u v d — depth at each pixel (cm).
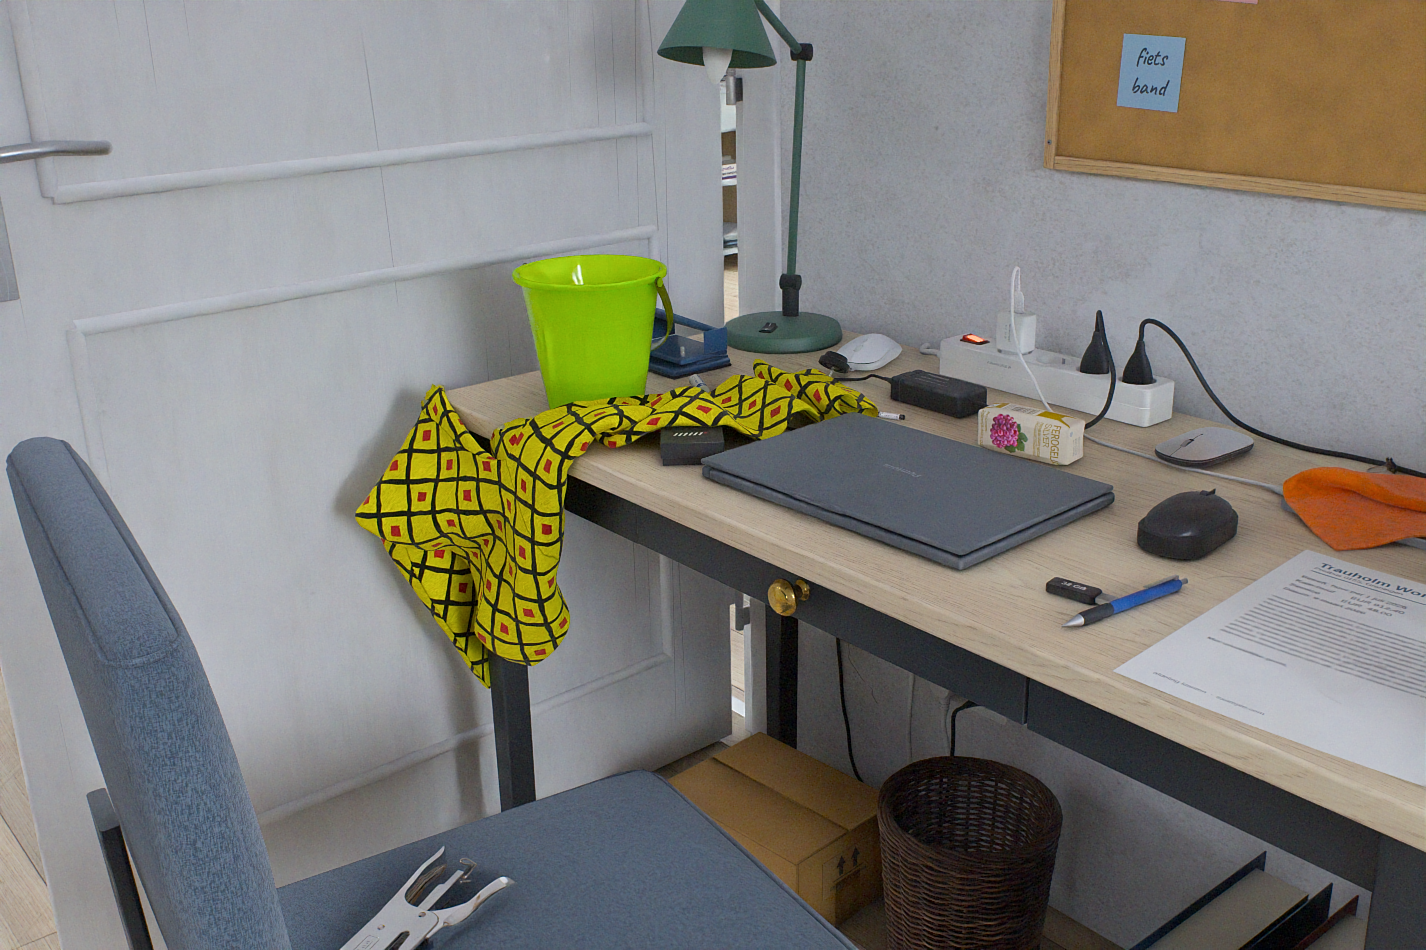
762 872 121.6
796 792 194.1
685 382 169.3
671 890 117.9
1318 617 106.1
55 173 145.0
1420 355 136.2
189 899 72.3
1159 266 156.0
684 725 226.6
